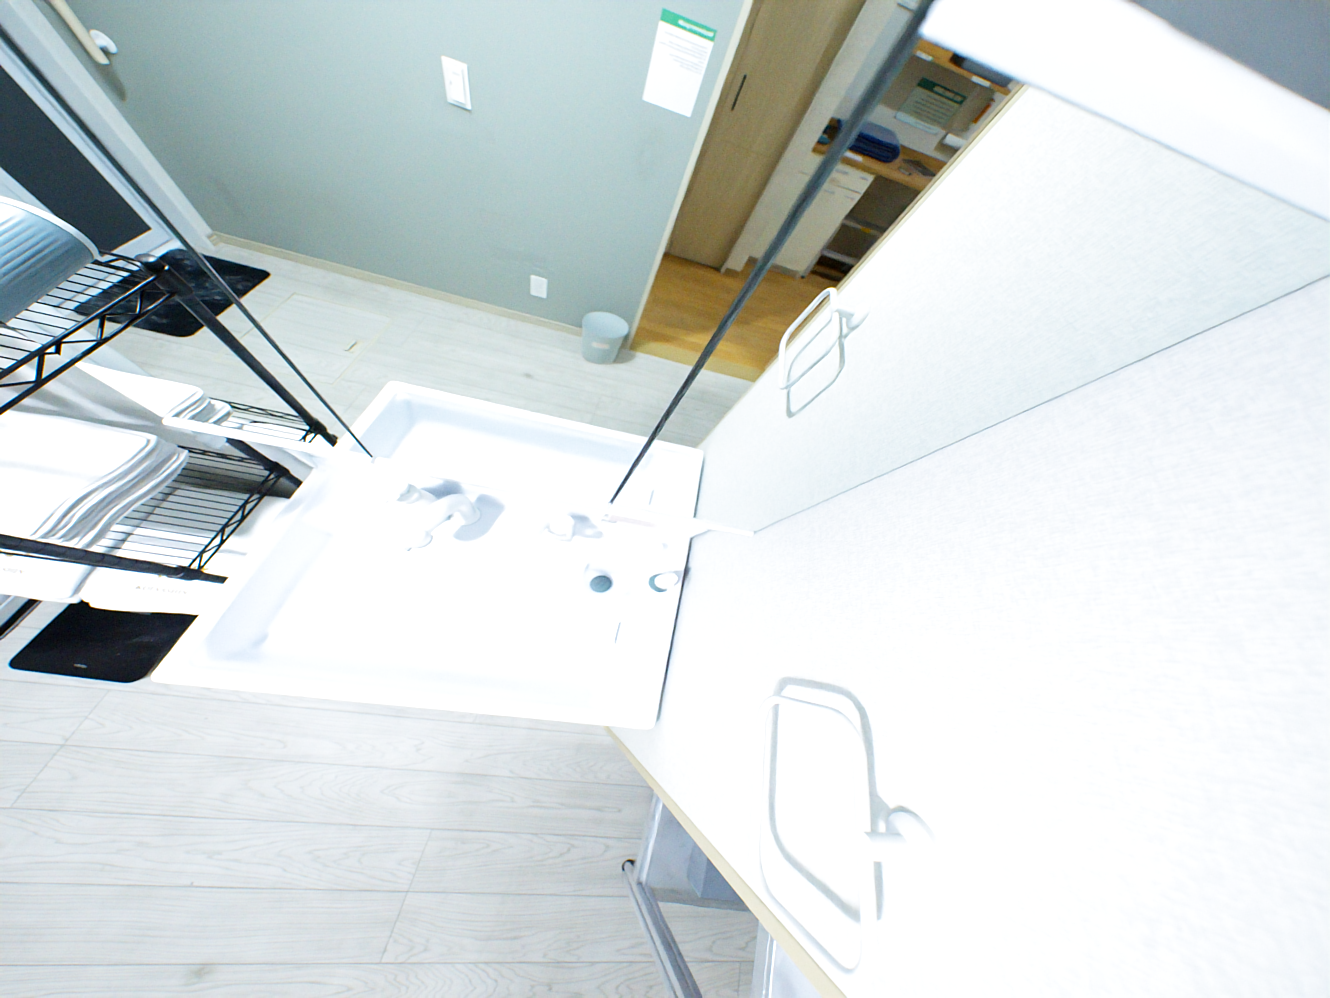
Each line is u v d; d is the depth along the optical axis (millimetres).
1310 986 138
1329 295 186
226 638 678
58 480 620
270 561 725
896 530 379
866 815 269
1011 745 240
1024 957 204
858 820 269
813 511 521
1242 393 201
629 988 1099
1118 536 226
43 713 1075
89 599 810
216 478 1071
